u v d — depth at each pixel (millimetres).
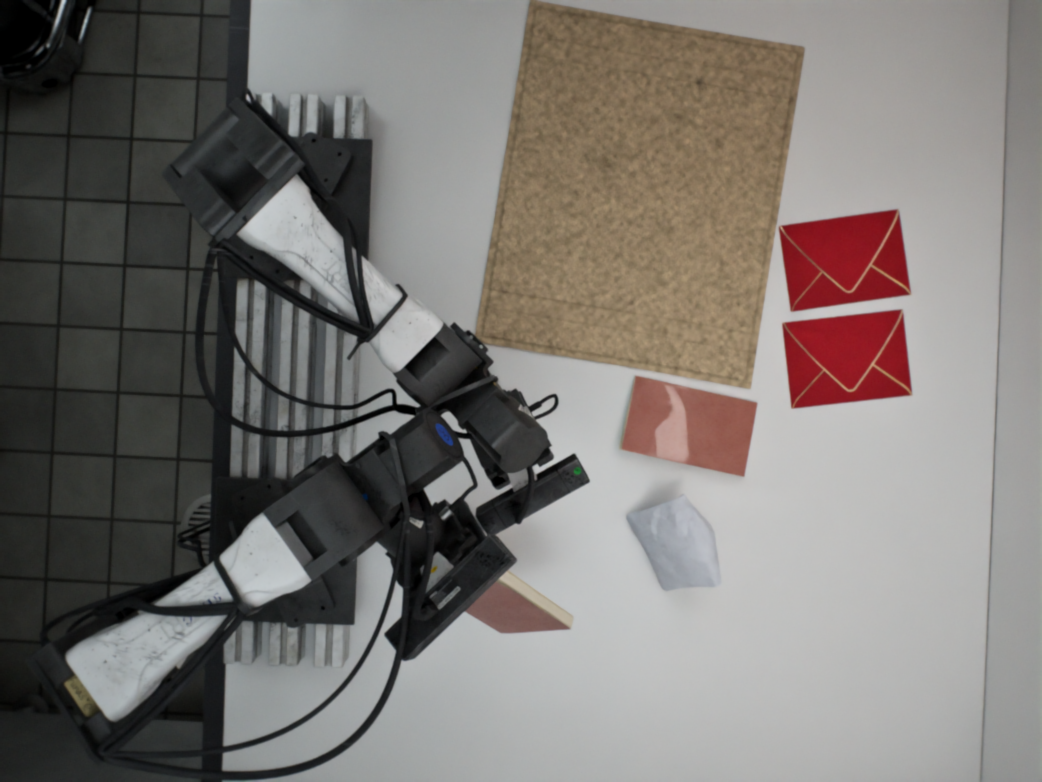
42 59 1648
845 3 1037
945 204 1037
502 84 1037
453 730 1037
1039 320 957
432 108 1037
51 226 1758
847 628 1037
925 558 1037
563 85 1033
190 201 564
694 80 1033
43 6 1658
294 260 585
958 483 1037
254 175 607
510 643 1037
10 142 1758
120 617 650
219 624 550
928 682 1037
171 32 1758
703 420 1022
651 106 1033
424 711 1037
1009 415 1009
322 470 568
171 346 1758
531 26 1033
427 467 602
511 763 1037
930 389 1037
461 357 670
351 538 561
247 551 553
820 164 1037
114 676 539
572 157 1033
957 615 1037
